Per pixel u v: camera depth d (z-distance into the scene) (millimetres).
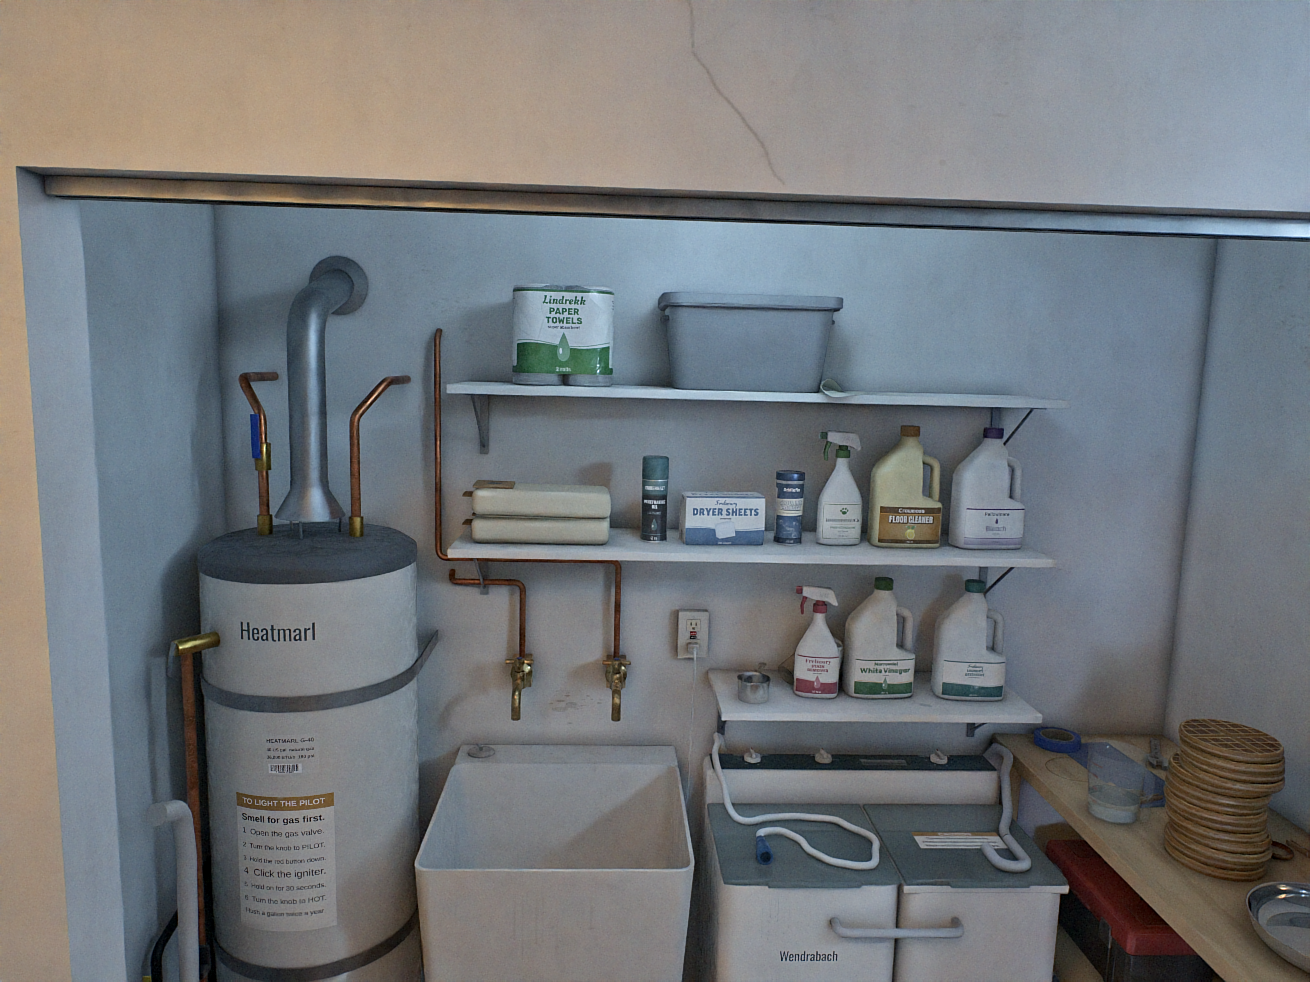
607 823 2287
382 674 1946
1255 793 1708
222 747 1898
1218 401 2259
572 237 2206
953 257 2252
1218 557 2247
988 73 1019
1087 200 1043
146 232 1853
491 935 1815
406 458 2264
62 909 1111
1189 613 2355
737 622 2361
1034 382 2305
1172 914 1652
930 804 2259
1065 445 2332
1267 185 1050
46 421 1052
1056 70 1021
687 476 2301
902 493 2119
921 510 2126
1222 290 2253
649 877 1804
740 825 2232
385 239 2188
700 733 2400
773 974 1931
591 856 2292
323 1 978
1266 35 1026
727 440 2293
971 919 1933
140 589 1858
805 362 2016
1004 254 2257
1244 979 1465
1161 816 1997
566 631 2345
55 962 1120
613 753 2337
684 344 1996
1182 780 1797
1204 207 1050
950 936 1881
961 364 2291
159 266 1909
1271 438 2076
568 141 1010
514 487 2093
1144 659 2424
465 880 1789
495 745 2366
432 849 1944
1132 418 2330
